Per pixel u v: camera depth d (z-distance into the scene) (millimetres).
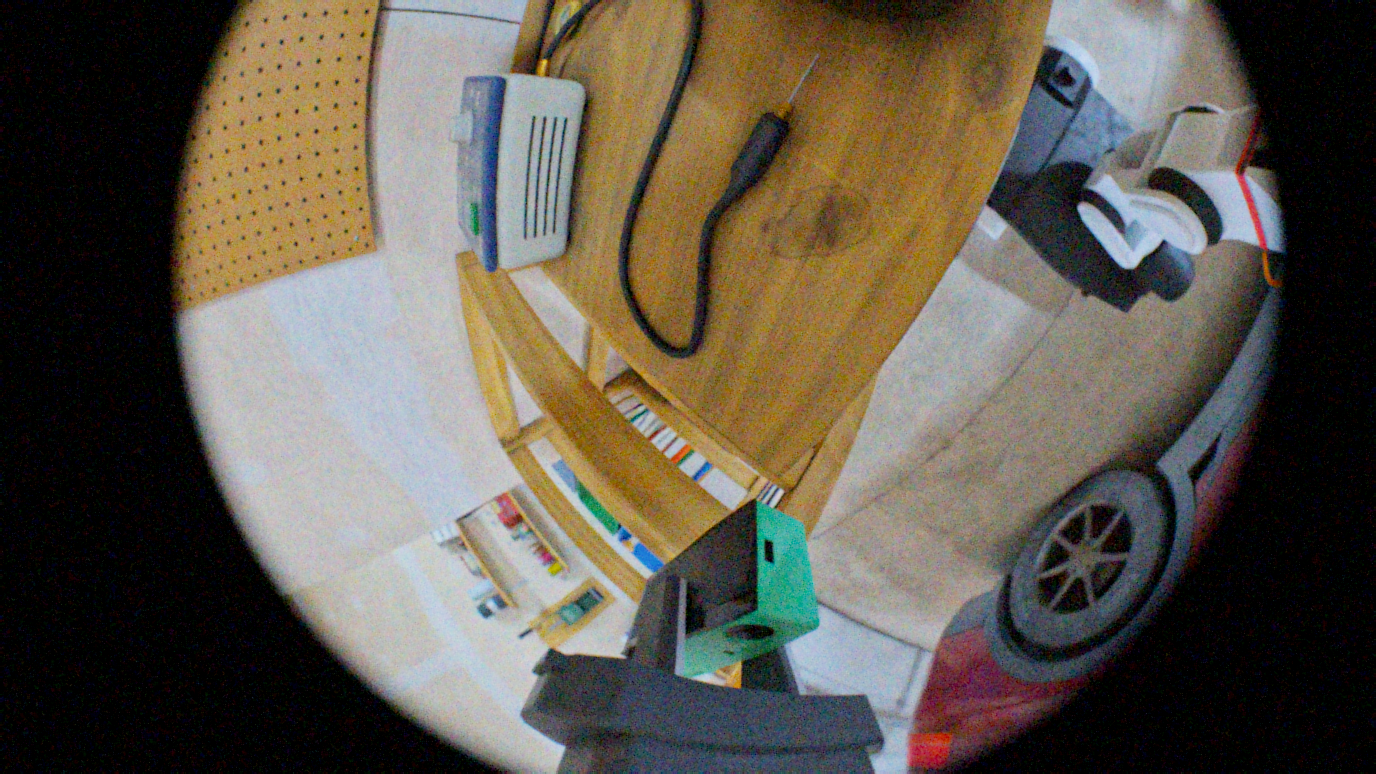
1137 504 273
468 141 231
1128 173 237
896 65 140
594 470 234
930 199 149
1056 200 535
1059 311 674
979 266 817
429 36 214
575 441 250
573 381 306
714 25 192
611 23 245
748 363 239
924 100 137
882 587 1220
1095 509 456
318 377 215
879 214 166
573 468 676
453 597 839
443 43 233
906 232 160
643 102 242
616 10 239
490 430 602
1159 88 294
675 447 1888
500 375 545
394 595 579
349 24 117
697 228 238
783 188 195
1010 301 773
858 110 159
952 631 570
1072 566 363
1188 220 119
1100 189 359
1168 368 388
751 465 301
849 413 388
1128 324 512
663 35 217
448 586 883
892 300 171
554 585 1264
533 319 356
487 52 287
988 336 829
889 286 171
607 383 942
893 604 1192
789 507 251
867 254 175
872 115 155
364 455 302
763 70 182
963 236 143
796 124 180
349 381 270
